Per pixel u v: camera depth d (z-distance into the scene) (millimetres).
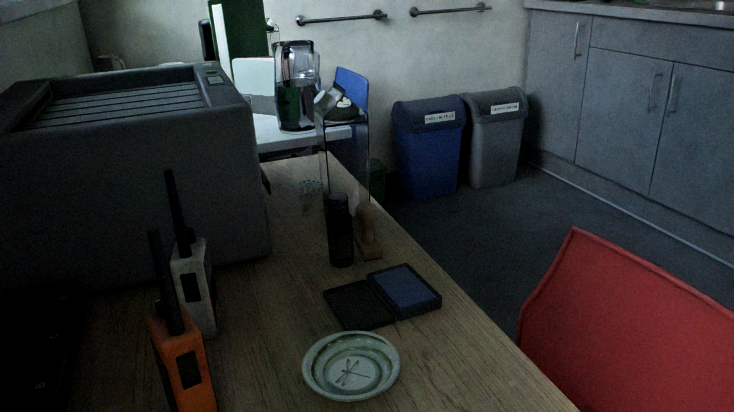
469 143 2699
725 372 478
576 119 2551
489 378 510
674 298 532
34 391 450
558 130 2691
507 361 531
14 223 595
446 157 2600
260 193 687
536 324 712
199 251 551
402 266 682
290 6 2319
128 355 563
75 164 594
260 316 618
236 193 674
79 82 896
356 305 625
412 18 2535
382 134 2720
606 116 2364
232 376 528
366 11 2445
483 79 2801
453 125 2522
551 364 698
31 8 921
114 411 490
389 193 2761
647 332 562
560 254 652
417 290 629
